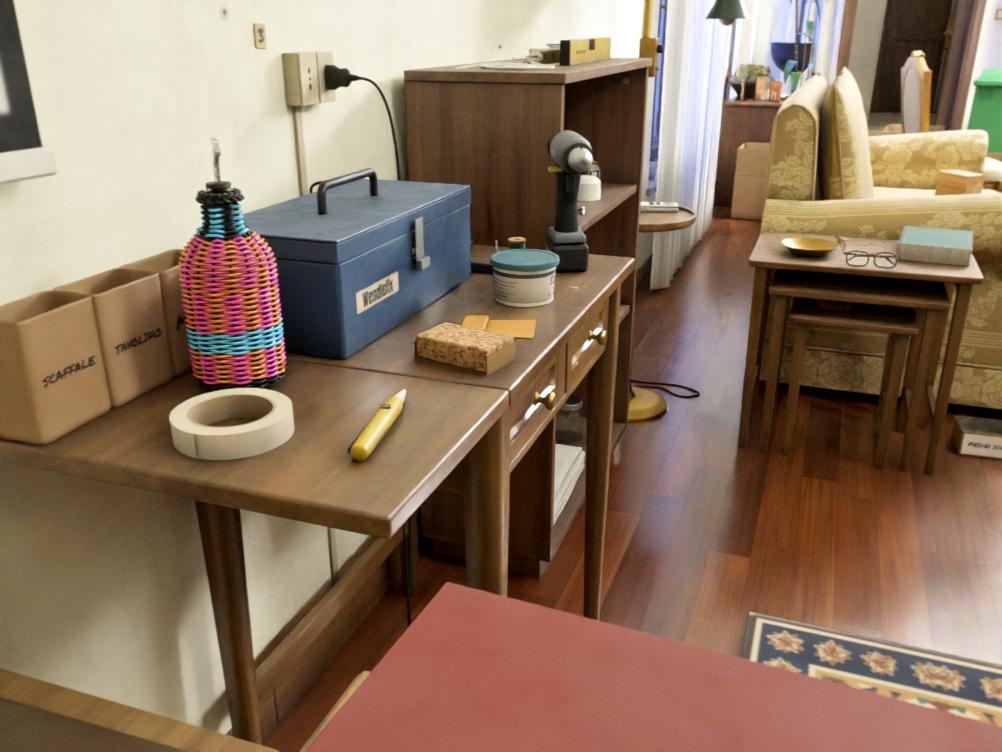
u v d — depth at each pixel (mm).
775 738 259
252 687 1341
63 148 980
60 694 833
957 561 2023
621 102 2228
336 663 1701
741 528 2152
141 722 799
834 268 2287
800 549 2067
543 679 282
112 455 823
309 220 1103
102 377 900
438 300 1282
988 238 2511
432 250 1245
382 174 1670
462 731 261
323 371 1019
